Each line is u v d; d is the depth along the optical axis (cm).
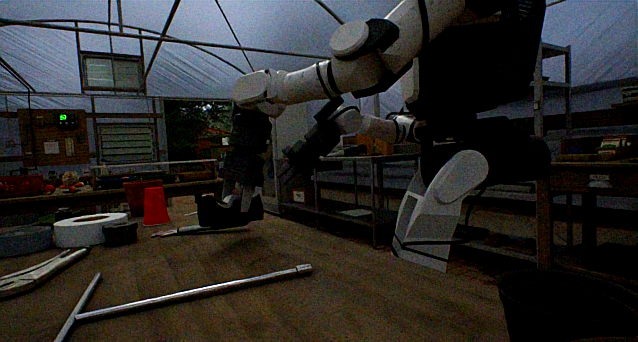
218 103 1909.9
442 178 76.0
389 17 59.7
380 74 64.7
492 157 78.8
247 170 73.1
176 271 59.6
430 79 74.2
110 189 214.4
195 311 43.8
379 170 420.8
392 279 50.7
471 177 75.6
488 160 77.9
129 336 38.5
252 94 70.7
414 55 61.3
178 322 41.1
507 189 244.0
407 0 59.3
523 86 74.8
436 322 37.8
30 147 470.1
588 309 28.0
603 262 179.9
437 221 77.9
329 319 39.8
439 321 38.0
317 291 47.9
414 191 91.5
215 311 43.5
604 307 27.0
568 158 190.8
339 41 60.9
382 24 58.4
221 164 962.0
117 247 78.3
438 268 80.7
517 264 268.7
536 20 72.9
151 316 43.1
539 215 197.3
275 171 521.8
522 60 73.4
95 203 207.8
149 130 554.6
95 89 512.9
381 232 392.1
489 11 59.7
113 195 212.7
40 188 202.3
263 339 36.3
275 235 81.3
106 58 526.1
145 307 45.1
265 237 79.9
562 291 29.4
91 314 42.6
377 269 55.1
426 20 57.7
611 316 26.3
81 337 38.9
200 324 40.3
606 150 191.0
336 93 66.3
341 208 427.3
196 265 62.2
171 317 42.5
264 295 47.5
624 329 21.6
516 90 75.2
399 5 59.8
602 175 169.7
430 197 76.7
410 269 54.3
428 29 58.2
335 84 64.0
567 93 238.9
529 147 78.0
